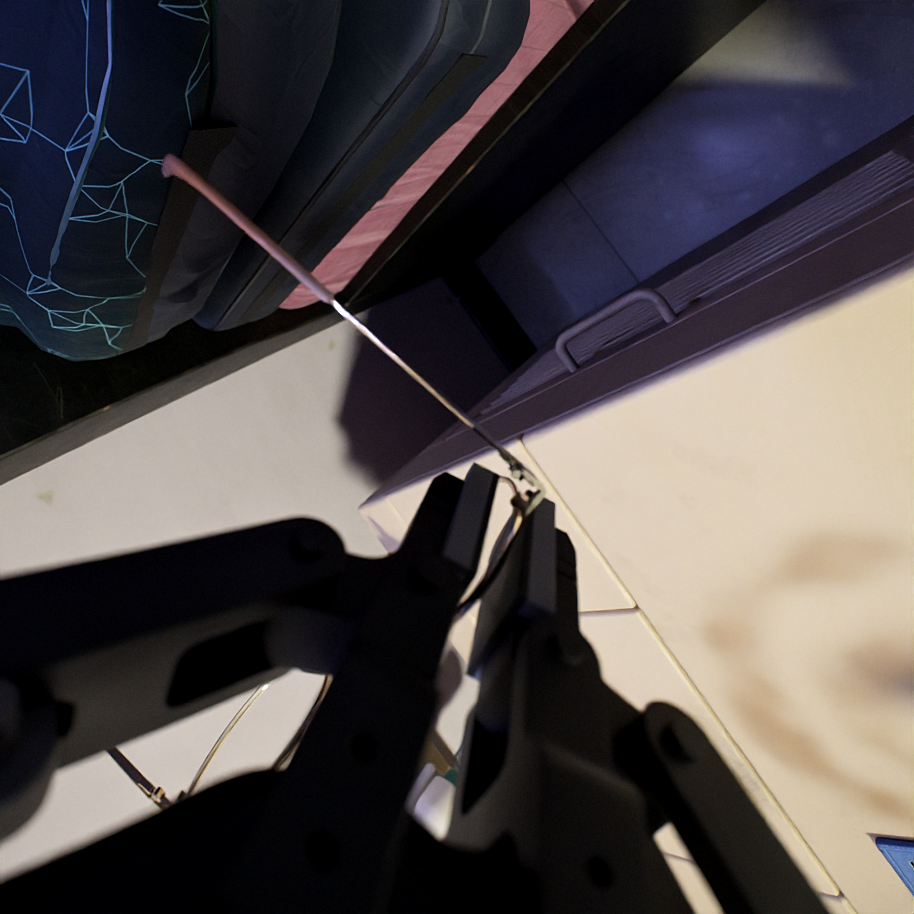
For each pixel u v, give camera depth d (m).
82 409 0.396
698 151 0.658
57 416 0.384
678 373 0.232
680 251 0.723
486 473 0.111
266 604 0.062
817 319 0.188
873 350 0.180
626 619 0.313
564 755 0.052
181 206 0.224
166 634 0.053
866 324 0.178
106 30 0.152
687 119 0.651
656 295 0.336
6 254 0.237
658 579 0.284
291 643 0.070
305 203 0.311
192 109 0.178
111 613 0.051
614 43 0.377
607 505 0.286
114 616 0.051
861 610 0.218
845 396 0.191
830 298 0.186
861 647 0.224
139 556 0.058
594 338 0.494
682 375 0.231
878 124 0.534
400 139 0.281
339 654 0.071
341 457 0.621
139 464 0.487
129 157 0.186
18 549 0.401
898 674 0.217
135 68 0.159
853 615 0.221
